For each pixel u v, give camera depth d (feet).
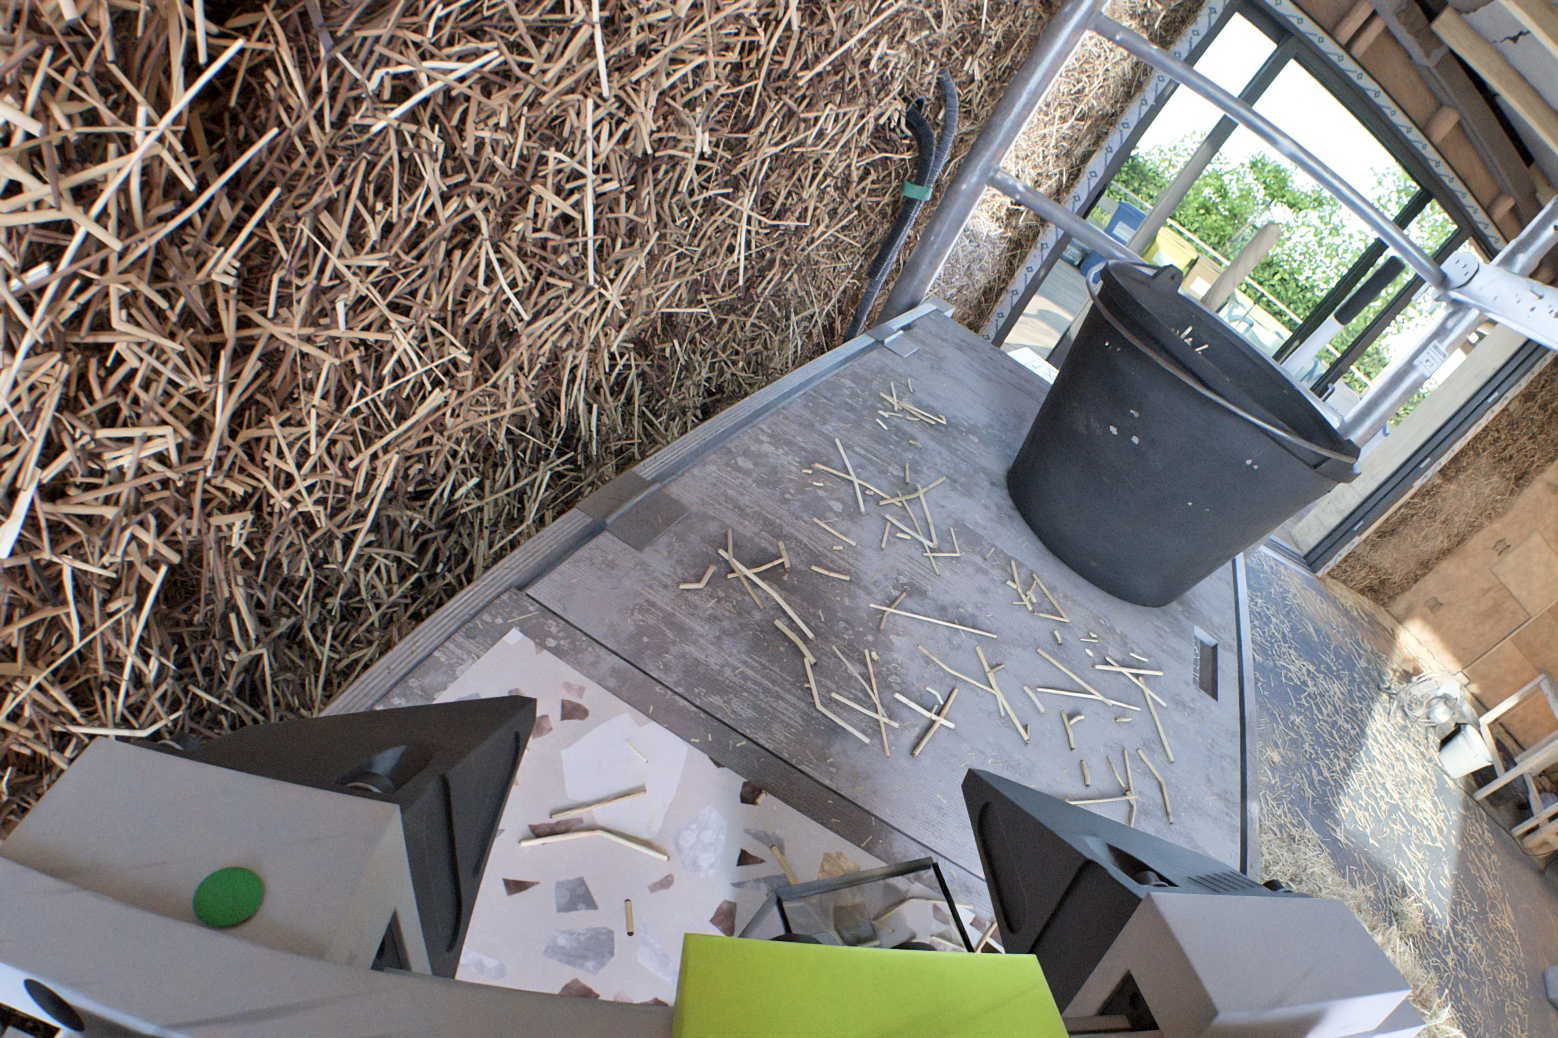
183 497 0.694
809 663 1.437
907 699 1.495
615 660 1.212
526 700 0.375
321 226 0.691
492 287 1.191
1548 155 5.917
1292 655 10.839
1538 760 11.226
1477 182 7.150
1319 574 14.157
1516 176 6.583
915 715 1.500
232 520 0.836
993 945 1.267
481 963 0.830
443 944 0.245
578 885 0.965
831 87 1.864
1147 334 1.615
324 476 1.035
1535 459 11.572
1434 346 2.439
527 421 1.812
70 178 0.211
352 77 0.549
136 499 0.589
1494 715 12.809
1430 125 6.507
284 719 1.256
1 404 0.273
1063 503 2.043
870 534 1.781
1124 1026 0.288
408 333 1.039
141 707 0.820
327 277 0.722
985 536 2.041
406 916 0.200
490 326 1.313
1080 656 1.926
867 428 2.085
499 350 1.387
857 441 2.014
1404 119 6.283
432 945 0.230
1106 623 2.096
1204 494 1.803
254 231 0.600
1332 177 2.151
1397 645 14.841
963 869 1.345
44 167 0.204
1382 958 0.305
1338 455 1.579
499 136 0.888
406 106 0.633
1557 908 12.195
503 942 0.862
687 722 1.219
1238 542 1.991
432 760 0.244
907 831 1.323
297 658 1.257
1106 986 0.305
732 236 2.189
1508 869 11.471
